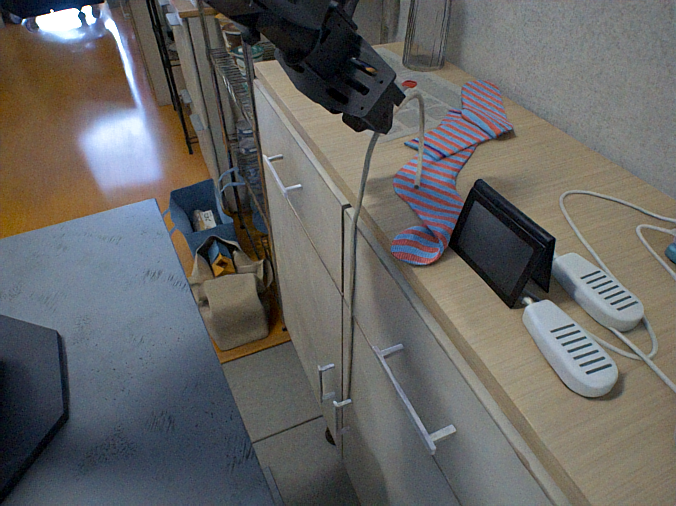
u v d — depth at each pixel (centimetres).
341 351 80.7
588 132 65.6
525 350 39.0
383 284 52.4
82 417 33.4
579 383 34.9
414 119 70.9
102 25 416.6
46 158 243.9
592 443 33.0
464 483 46.2
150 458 31.2
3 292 42.6
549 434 33.5
